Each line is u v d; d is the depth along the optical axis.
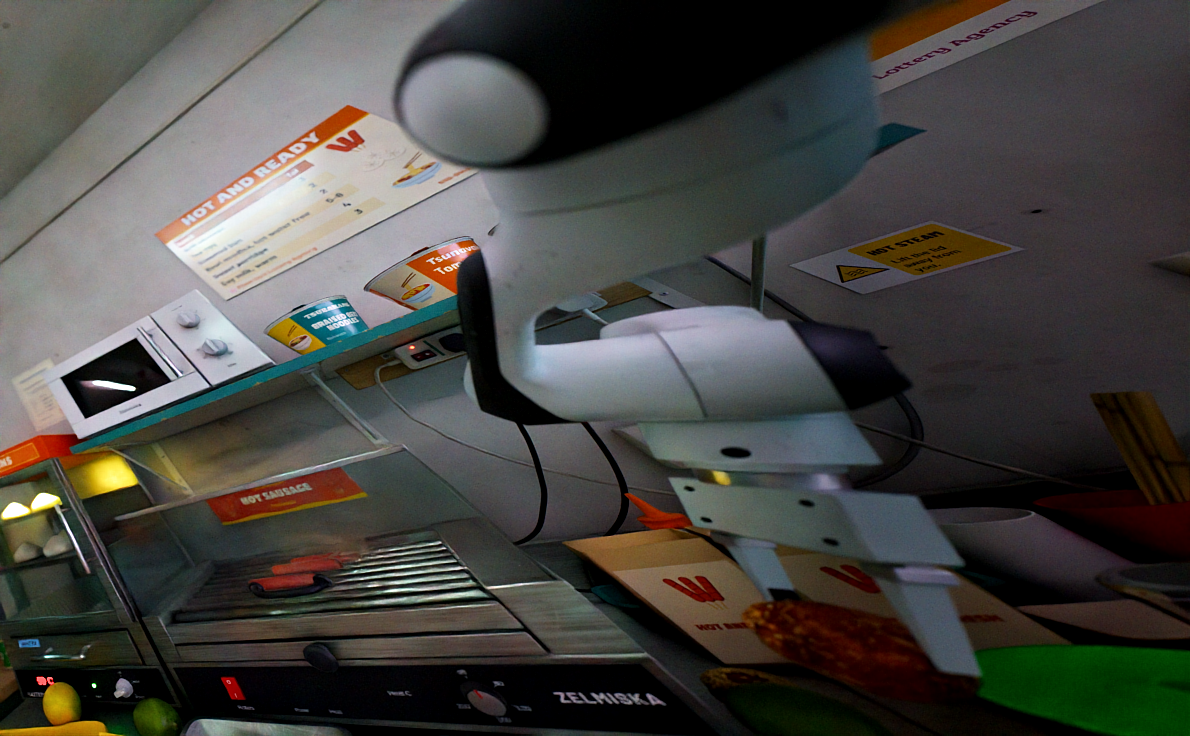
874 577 0.267
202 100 1.205
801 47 0.106
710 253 0.216
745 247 0.573
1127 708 0.242
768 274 0.557
